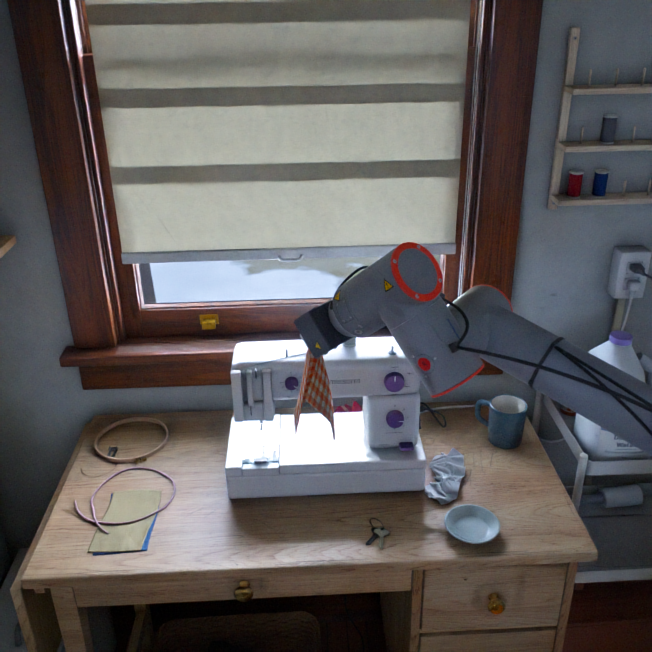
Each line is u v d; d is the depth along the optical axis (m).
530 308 1.683
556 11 1.399
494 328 0.932
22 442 1.772
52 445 1.780
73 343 1.660
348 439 1.464
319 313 0.973
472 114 1.508
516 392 1.785
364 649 1.980
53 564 1.276
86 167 1.469
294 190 1.540
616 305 1.681
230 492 1.410
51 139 1.436
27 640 1.308
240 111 1.463
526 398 1.794
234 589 1.321
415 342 0.874
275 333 1.702
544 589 1.360
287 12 1.387
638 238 1.619
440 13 1.402
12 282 1.586
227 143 1.490
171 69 1.421
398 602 1.572
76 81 1.409
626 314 1.646
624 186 1.519
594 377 0.870
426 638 1.402
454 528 1.338
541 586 1.356
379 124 1.489
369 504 1.410
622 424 0.865
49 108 1.410
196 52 1.410
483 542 1.288
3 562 1.892
